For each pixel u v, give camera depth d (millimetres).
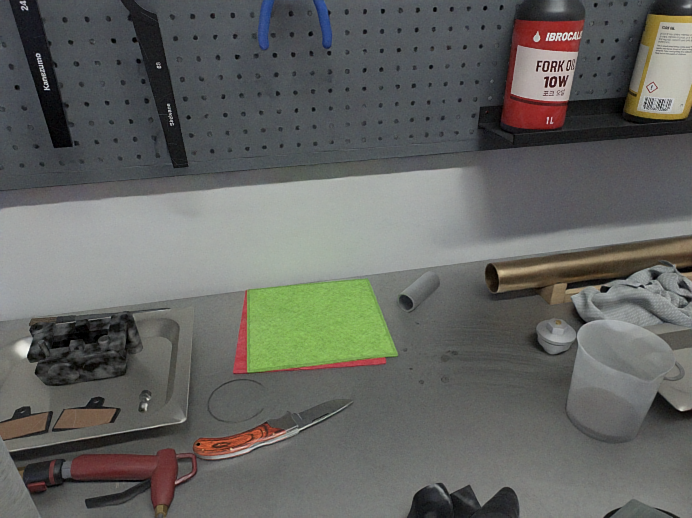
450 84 768
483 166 873
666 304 730
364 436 600
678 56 723
